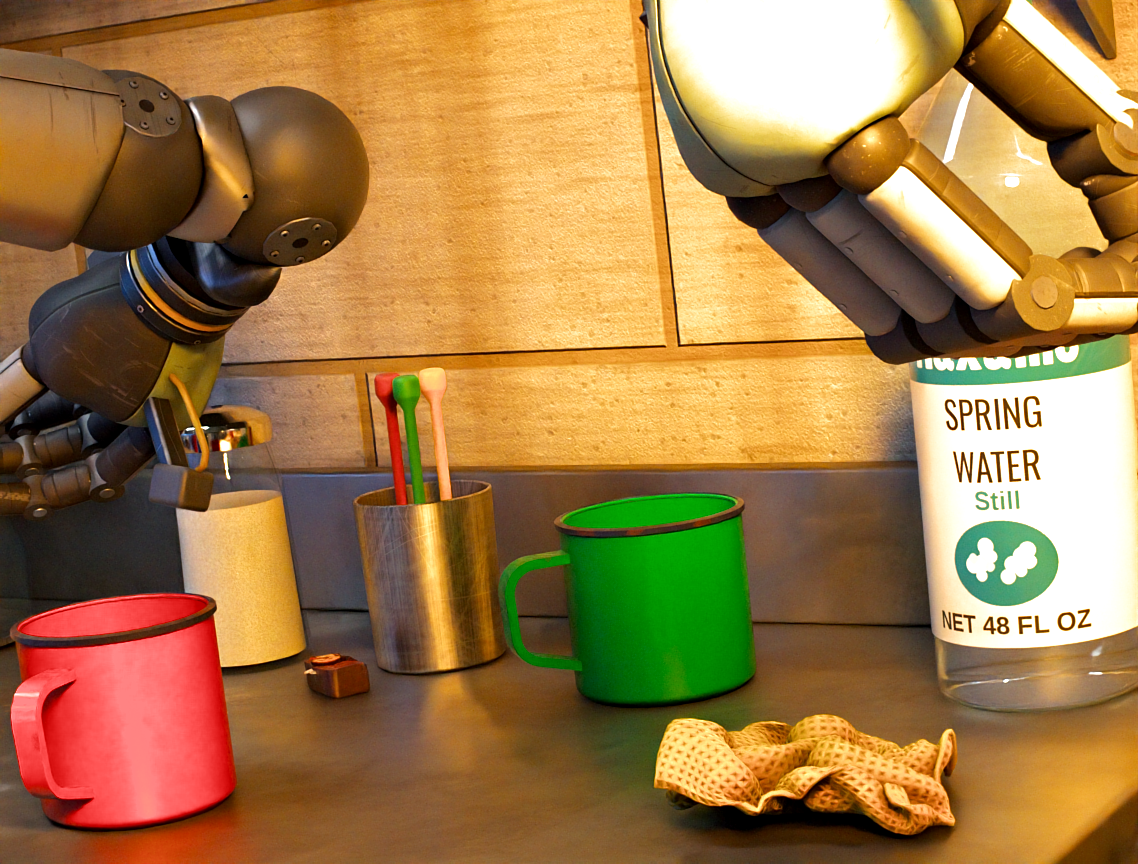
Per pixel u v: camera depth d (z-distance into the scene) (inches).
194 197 40.35
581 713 44.54
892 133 21.37
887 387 48.55
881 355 23.94
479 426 53.84
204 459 42.84
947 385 40.71
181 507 42.81
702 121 21.85
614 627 44.20
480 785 40.57
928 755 36.77
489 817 38.70
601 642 44.43
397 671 49.00
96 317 43.28
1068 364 40.07
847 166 21.38
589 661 44.75
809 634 48.69
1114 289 22.25
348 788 41.19
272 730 45.62
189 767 40.06
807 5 21.22
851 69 21.10
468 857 36.75
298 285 55.80
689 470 50.36
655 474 50.77
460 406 54.02
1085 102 23.31
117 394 43.73
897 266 22.45
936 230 21.56
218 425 49.98
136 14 56.97
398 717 45.64
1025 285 21.82
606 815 38.15
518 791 39.98
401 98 53.43
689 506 46.74
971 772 38.20
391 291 54.46
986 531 40.69
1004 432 40.26
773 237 23.21
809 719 38.23
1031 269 21.87
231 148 40.31
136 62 57.22
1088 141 23.51
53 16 58.36
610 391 51.93
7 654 54.80
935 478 41.35
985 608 40.95
